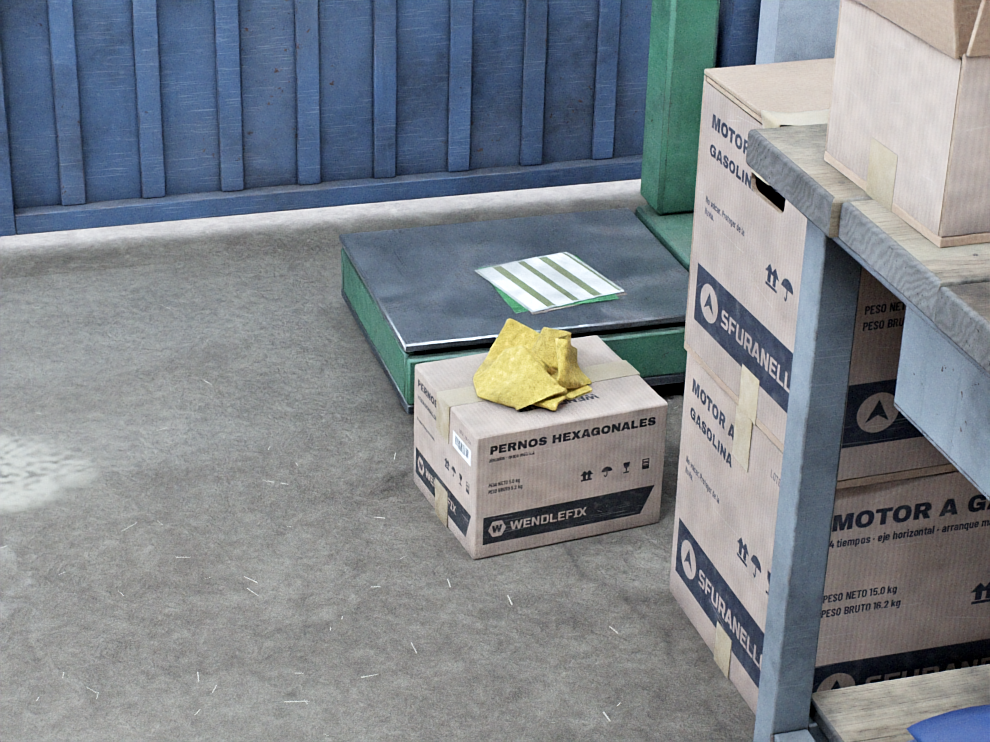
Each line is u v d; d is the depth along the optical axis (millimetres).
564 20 3990
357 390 3379
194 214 3909
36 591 2823
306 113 3910
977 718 2187
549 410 2906
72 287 3710
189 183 3914
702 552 2720
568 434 2891
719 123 2491
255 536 2966
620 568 2914
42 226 3831
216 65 3821
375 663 2692
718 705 2628
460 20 3917
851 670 2505
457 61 3952
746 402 2517
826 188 1899
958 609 2511
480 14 3934
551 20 3982
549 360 2979
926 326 1946
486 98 4015
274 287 3732
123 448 3186
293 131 3929
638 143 4156
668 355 3326
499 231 3592
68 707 2589
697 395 2677
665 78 3535
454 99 3985
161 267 3798
